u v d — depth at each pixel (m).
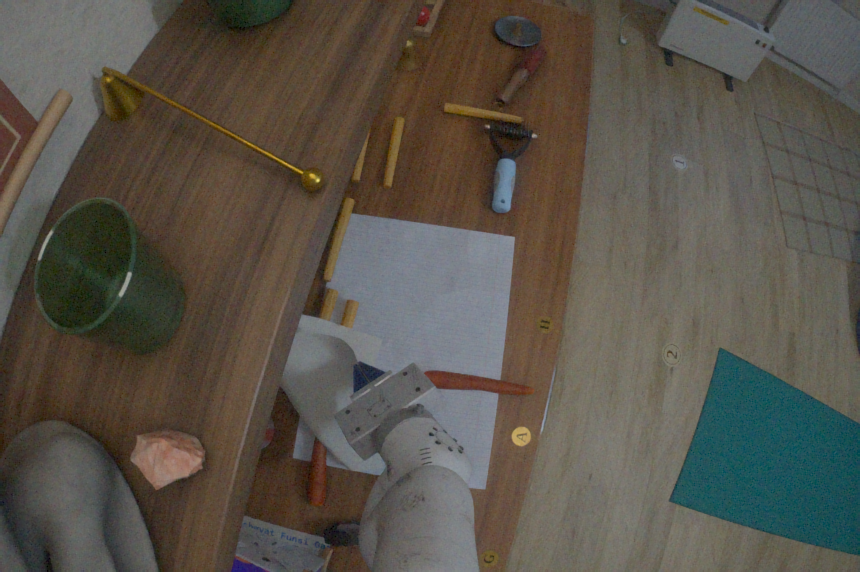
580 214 1.752
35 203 0.261
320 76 0.316
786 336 1.601
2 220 0.215
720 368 1.549
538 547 1.332
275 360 0.259
